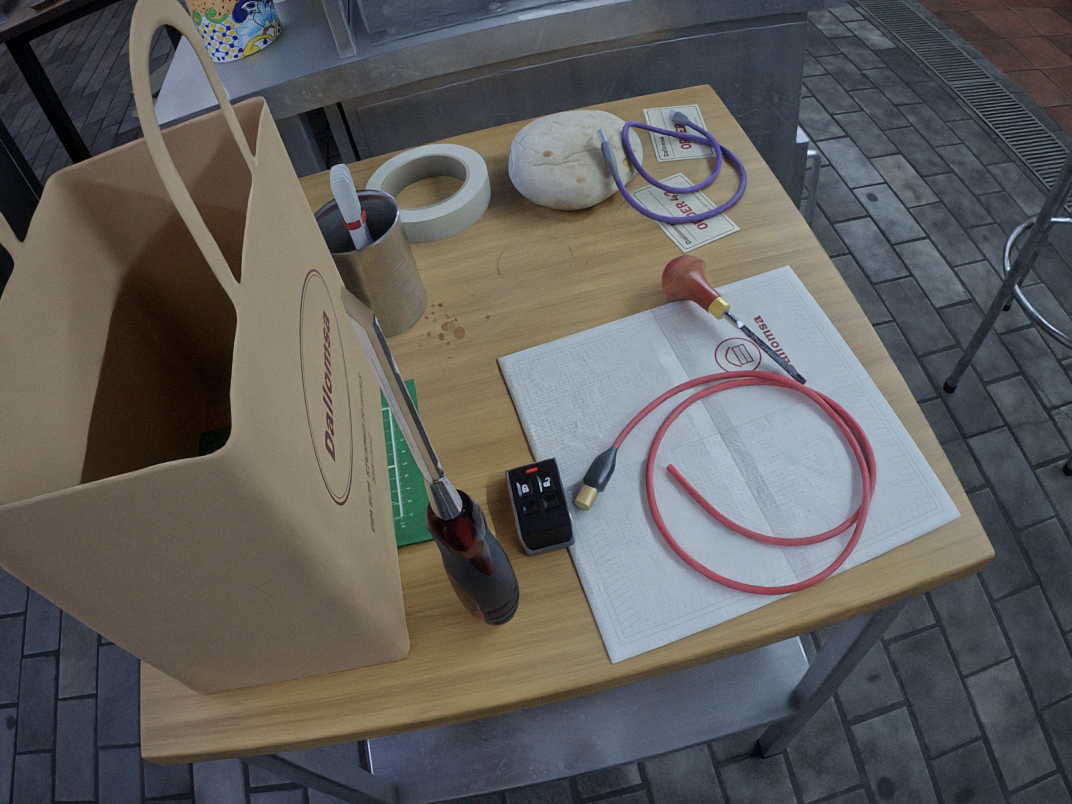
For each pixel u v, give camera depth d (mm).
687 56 779
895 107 1926
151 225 445
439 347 581
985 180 1709
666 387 530
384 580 429
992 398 1346
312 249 446
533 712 830
